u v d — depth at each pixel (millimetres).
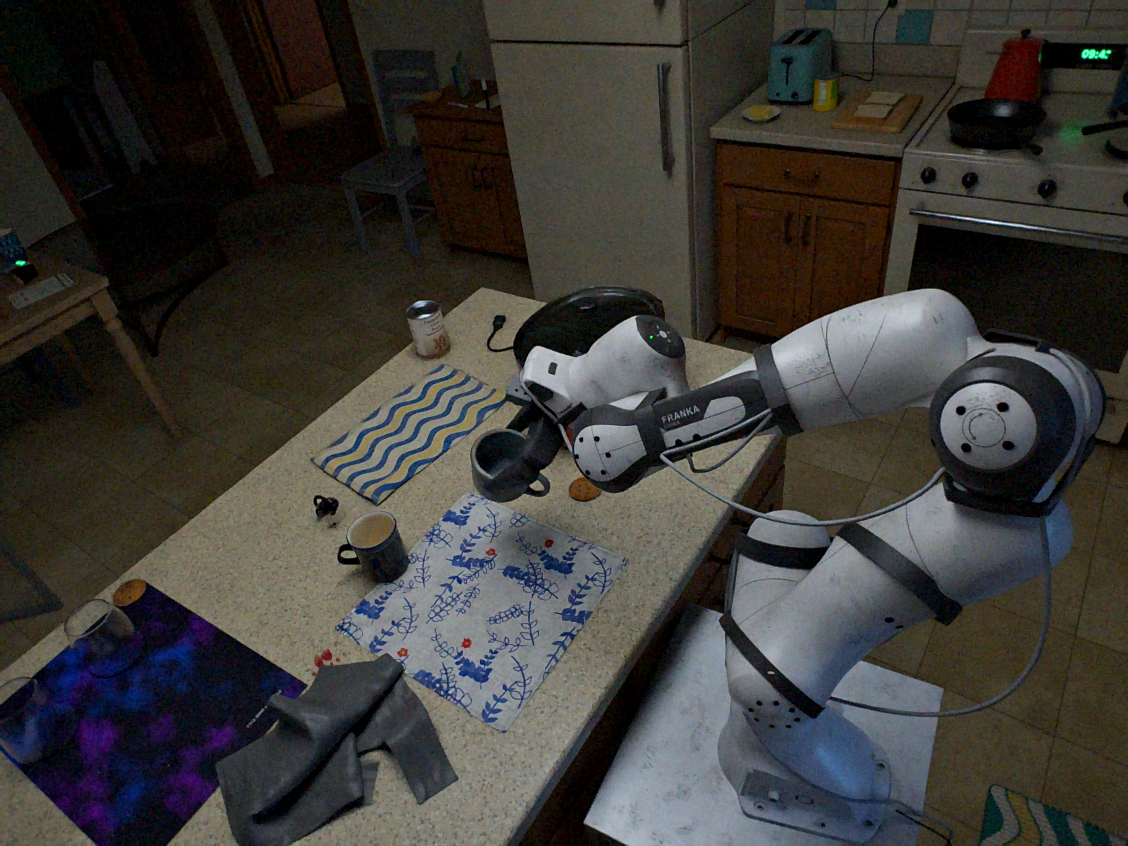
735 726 968
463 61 3509
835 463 2519
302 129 6242
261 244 4562
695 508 1246
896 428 2603
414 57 3823
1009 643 1946
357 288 3945
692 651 1190
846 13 2648
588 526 1250
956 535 657
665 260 2812
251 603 1225
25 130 4015
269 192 5223
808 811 976
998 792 1678
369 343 3513
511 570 1201
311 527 1339
